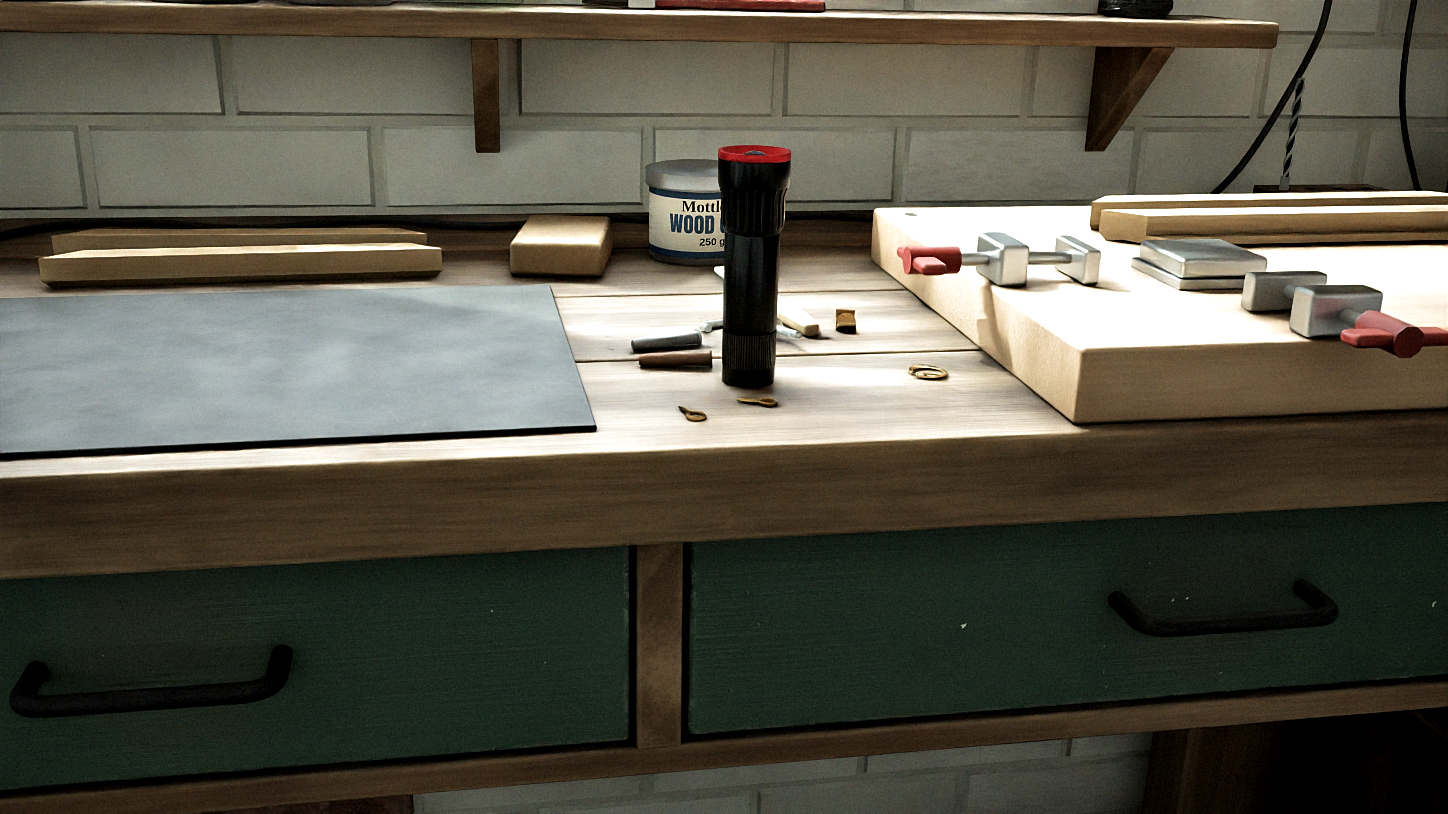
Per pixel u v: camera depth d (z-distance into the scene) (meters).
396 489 0.596
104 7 0.921
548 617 0.667
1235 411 0.671
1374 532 0.741
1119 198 0.926
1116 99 1.147
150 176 1.080
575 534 0.618
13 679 0.628
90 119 1.063
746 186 0.663
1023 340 0.715
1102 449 0.654
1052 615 0.721
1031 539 0.703
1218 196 0.944
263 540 0.592
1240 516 0.722
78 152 1.066
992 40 1.039
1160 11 1.091
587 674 0.682
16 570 0.577
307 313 0.807
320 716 0.662
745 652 0.694
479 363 0.721
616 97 1.125
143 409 0.639
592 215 1.105
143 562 0.586
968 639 0.716
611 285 0.904
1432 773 1.245
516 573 0.656
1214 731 1.346
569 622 0.670
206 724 0.653
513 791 1.327
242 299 0.834
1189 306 0.726
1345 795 1.375
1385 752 1.310
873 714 0.721
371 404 0.654
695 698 0.698
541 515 0.612
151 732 0.649
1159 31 1.061
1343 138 1.258
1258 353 0.662
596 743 0.710
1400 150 1.273
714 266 0.965
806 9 1.049
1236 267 0.763
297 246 0.902
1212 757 1.357
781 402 0.681
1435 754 1.240
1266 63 1.224
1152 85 1.207
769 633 0.693
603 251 0.935
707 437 0.630
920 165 1.192
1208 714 0.768
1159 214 0.873
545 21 0.975
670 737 0.703
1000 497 0.652
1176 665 0.747
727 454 0.619
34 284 0.869
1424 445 0.687
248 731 0.658
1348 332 0.627
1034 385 0.702
